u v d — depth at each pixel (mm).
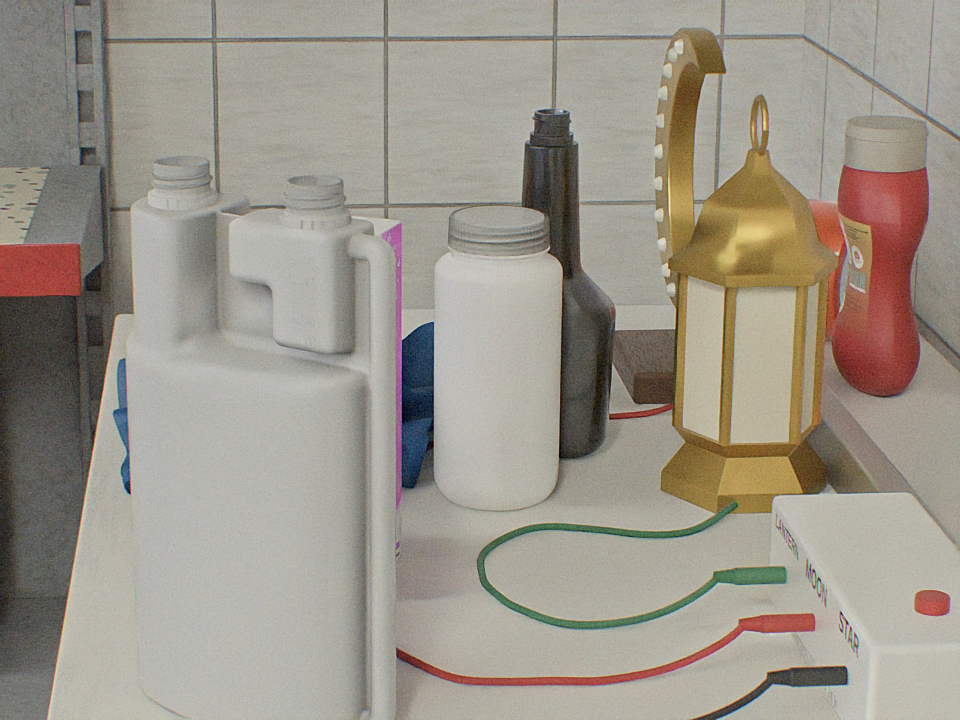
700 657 1133
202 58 2067
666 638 1185
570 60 2100
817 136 2070
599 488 1400
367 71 2085
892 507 1203
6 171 2004
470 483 1351
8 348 2097
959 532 1334
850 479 1359
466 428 1343
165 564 1070
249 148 2094
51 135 2047
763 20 2107
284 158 2099
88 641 1175
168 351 1045
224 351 1052
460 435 1346
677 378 1376
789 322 1339
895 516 1190
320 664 1050
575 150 1406
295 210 1010
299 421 1017
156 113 2077
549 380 1346
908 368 1560
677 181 1614
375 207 2120
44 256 1753
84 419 2103
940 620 1061
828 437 1408
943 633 1047
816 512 1195
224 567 1048
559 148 1398
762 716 1098
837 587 1099
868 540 1157
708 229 1345
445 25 2080
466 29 2083
